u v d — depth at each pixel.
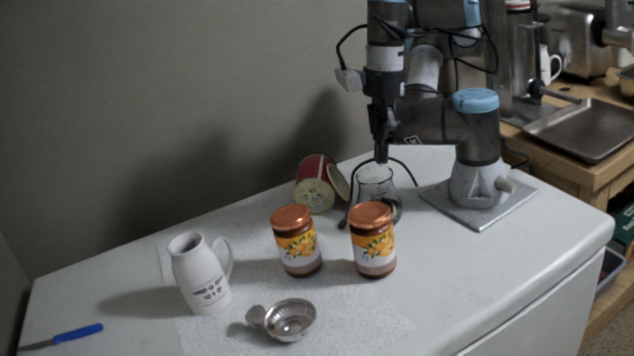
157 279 0.794
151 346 0.628
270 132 1.126
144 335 0.653
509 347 0.667
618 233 1.302
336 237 0.828
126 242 1.046
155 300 0.736
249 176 1.142
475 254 0.705
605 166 0.800
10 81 0.784
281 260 0.789
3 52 0.754
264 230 0.890
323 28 1.090
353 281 0.703
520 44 1.007
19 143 0.839
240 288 0.734
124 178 0.993
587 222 0.704
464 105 0.741
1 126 0.804
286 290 0.711
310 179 0.871
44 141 0.869
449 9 0.706
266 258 0.802
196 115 1.025
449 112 0.768
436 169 0.992
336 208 0.922
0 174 0.834
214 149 1.075
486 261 0.683
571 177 0.852
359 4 1.108
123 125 0.951
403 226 0.819
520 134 1.006
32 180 0.880
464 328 0.574
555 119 1.026
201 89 1.009
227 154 1.095
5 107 0.796
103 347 0.632
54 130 0.874
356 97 1.200
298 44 1.077
